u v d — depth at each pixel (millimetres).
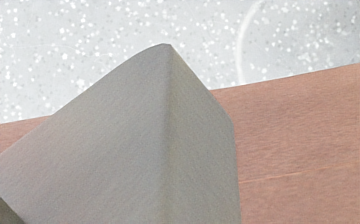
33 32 331
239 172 79
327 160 78
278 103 90
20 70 330
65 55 332
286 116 87
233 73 336
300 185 75
